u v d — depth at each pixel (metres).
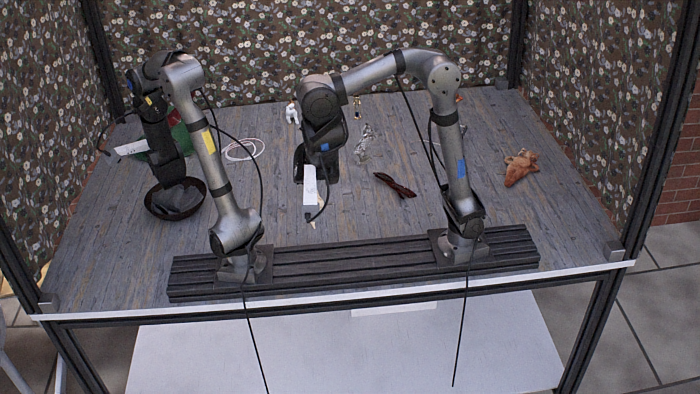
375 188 1.550
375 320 1.953
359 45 1.895
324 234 1.407
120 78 1.905
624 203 1.315
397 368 1.785
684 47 0.933
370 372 1.778
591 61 1.431
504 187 1.524
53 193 1.431
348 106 1.941
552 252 1.307
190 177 1.557
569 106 1.615
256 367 1.813
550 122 1.781
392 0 1.809
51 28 1.461
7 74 1.214
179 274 1.257
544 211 1.432
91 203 1.566
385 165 1.638
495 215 1.430
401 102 1.946
